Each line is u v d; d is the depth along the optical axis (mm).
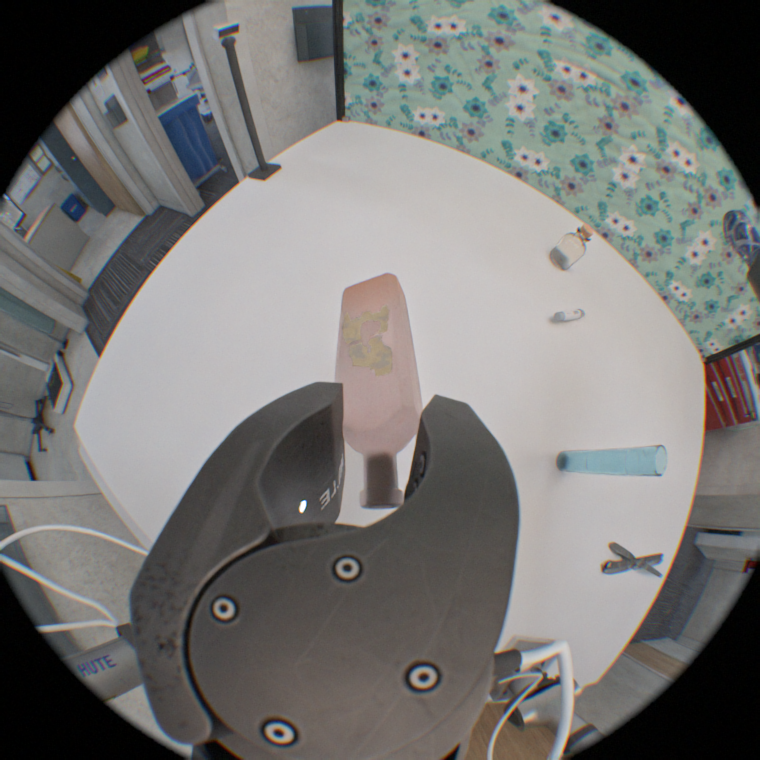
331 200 426
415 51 249
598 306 405
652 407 364
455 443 71
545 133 323
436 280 390
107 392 324
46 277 734
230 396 337
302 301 373
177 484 303
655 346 400
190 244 398
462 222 426
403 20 160
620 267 446
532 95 249
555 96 219
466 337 370
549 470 331
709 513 583
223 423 328
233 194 432
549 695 127
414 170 462
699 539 895
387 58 288
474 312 381
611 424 351
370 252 397
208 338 355
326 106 672
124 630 73
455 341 368
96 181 1000
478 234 421
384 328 146
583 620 261
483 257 408
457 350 365
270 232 404
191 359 346
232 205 423
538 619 270
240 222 410
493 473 59
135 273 1306
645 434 349
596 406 357
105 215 1482
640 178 247
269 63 331
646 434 350
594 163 309
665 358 396
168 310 364
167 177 992
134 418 319
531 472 330
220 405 333
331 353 356
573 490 324
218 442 322
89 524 298
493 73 241
